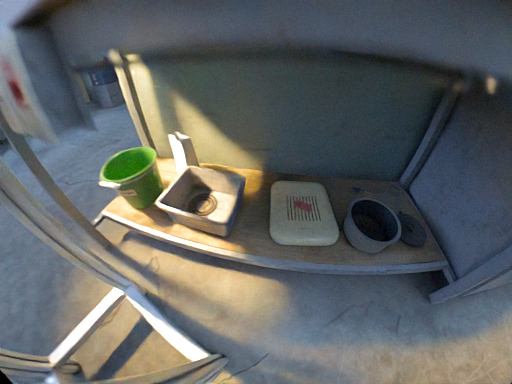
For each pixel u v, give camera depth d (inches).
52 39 4.05
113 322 13.96
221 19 3.37
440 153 22.30
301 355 13.19
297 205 25.27
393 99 24.29
